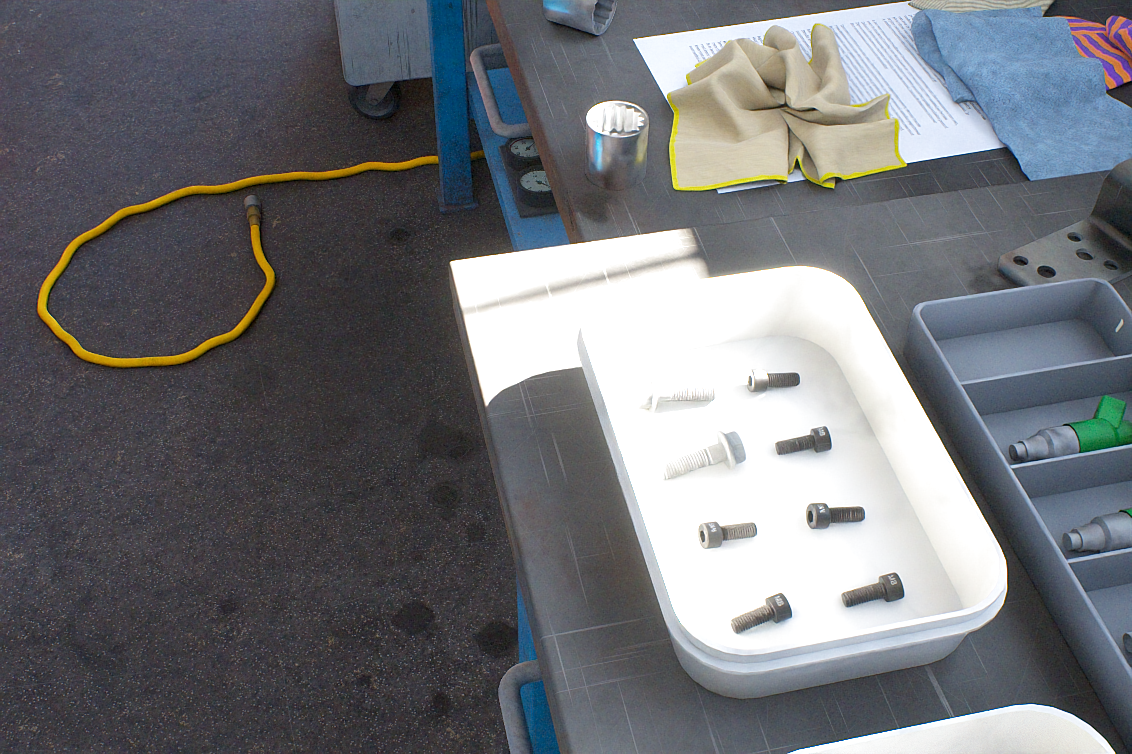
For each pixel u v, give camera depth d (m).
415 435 1.916
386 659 1.654
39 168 2.355
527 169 1.914
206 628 1.684
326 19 2.711
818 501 0.680
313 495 1.837
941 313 0.748
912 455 0.673
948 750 0.553
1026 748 0.560
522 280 0.804
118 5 2.745
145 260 2.182
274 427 1.925
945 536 0.646
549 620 0.633
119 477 1.858
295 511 1.817
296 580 1.737
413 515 1.813
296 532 1.792
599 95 1.031
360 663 1.650
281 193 2.309
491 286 0.800
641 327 0.739
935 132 0.998
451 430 1.923
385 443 1.905
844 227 0.841
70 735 1.578
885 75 1.052
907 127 1.003
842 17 1.113
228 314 2.092
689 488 0.686
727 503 0.679
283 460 1.881
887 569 0.650
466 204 2.280
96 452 1.890
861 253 0.823
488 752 1.566
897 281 0.805
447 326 2.076
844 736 0.591
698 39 1.088
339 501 1.830
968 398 0.689
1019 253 0.816
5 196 2.298
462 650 1.664
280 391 1.976
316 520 1.806
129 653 1.658
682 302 0.734
